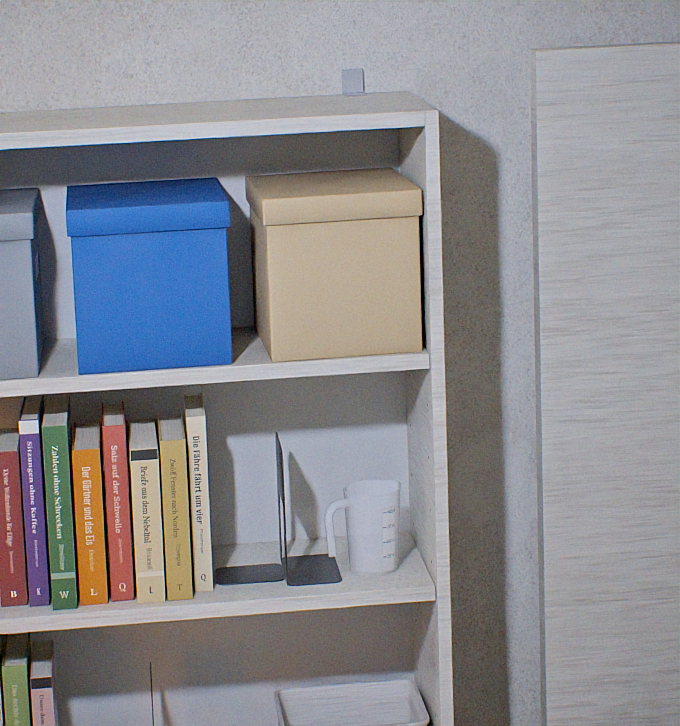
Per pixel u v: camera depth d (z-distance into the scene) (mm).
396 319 2709
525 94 2936
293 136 2892
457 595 3052
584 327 2857
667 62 2806
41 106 2864
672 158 2830
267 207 2655
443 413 2713
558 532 2903
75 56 2858
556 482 2890
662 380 2882
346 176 2834
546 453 2881
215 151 2883
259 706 3028
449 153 2938
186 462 2727
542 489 2891
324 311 2693
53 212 2873
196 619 2995
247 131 2622
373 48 2901
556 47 2822
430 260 2677
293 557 2903
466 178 2947
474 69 2922
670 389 2885
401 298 2705
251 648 3012
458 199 2951
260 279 2786
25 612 2730
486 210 2958
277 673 3023
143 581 2741
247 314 2927
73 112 2809
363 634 3027
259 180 2831
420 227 2737
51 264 2885
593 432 2884
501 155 2947
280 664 3021
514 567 3054
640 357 2873
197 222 2653
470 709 3084
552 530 2901
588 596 2924
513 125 2942
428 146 2651
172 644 2998
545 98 2796
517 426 3018
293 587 2783
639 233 2843
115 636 2986
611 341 2864
